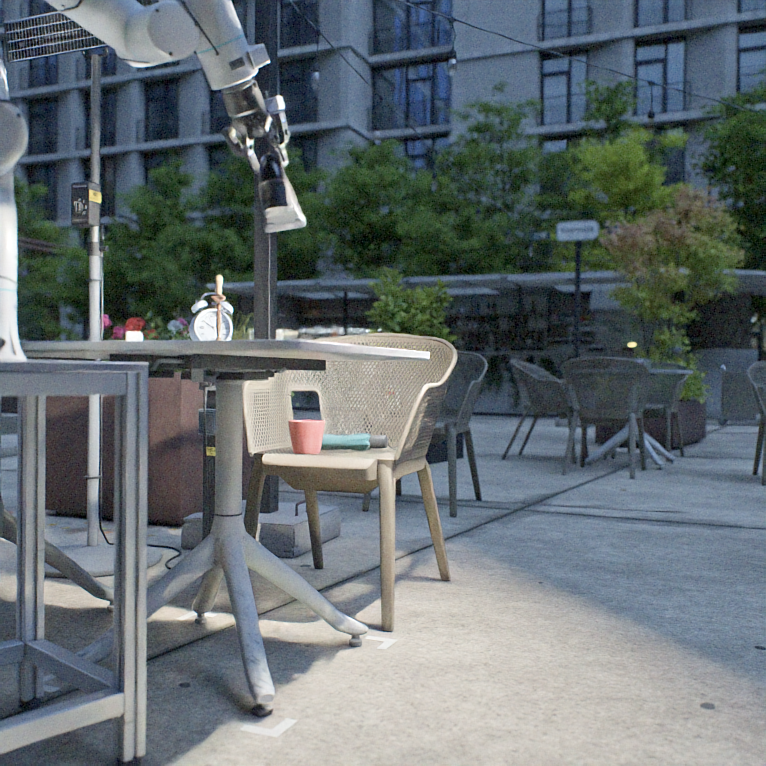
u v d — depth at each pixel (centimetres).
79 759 145.7
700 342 1360.7
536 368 716.4
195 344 154.7
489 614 237.1
